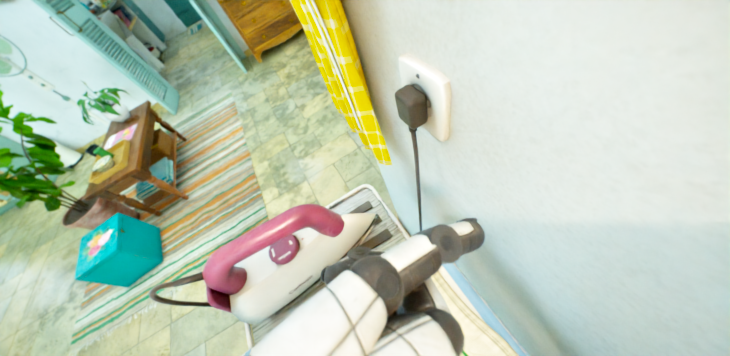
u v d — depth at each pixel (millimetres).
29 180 1532
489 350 268
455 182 326
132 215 2010
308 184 1702
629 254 149
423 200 544
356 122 460
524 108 158
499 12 136
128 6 4192
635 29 92
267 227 292
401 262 120
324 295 103
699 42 80
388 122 445
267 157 1999
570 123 136
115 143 1796
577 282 212
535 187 191
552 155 159
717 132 88
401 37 241
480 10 146
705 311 128
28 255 2283
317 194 1627
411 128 270
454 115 236
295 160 1876
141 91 3039
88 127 3050
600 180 139
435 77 215
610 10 95
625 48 97
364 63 380
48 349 1604
